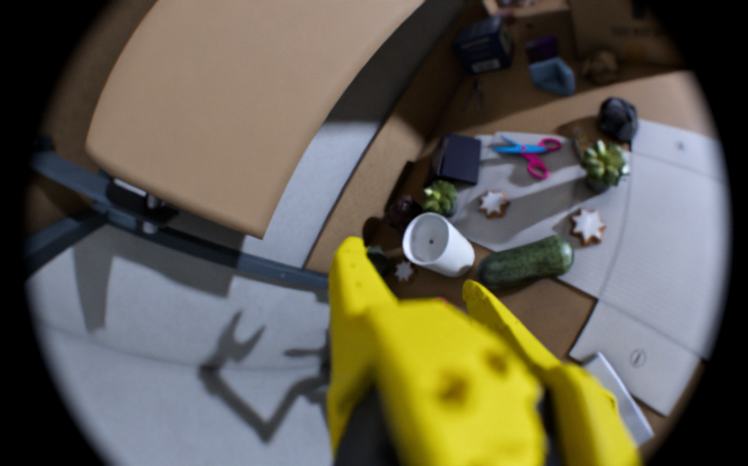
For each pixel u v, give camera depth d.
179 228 0.257
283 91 0.082
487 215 0.288
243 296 0.388
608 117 0.136
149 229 0.107
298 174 0.365
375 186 0.448
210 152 0.074
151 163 0.056
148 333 0.246
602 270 0.141
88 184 0.052
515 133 0.290
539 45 0.222
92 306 0.135
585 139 0.167
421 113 0.432
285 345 0.521
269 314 0.448
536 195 0.239
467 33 0.329
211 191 0.082
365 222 0.475
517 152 0.269
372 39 0.089
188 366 0.332
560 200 0.208
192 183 0.074
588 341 0.128
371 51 0.093
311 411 0.455
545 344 0.170
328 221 0.420
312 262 0.433
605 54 0.106
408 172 0.488
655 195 0.091
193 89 0.056
